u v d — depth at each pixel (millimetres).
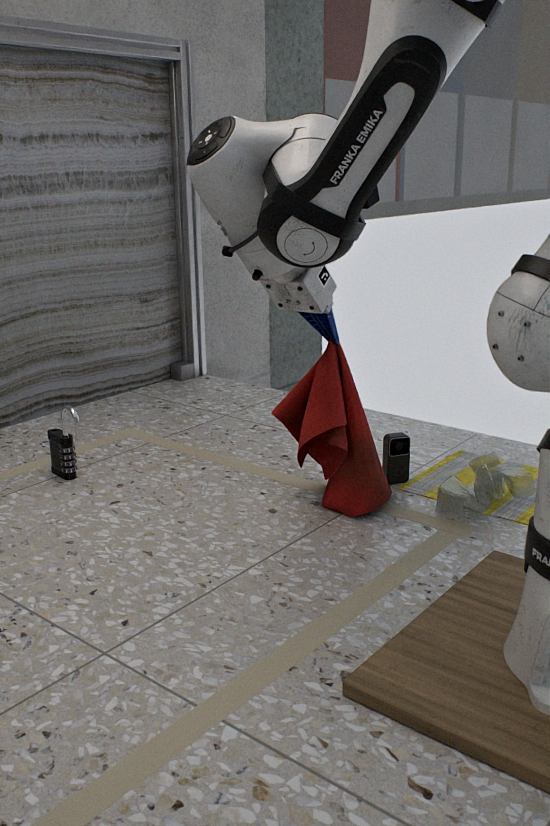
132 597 915
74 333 1594
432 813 606
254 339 2180
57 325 1559
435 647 783
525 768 629
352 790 630
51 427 1505
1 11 1451
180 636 839
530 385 608
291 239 785
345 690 737
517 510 1123
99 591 928
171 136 1697
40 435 1461
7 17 1320
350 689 732
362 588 928
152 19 1718
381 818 602
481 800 617
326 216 765
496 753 644
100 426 1507
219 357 2084
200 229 1759
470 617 834
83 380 1633
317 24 2143
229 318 2086
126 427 1499
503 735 662
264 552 1016
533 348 583
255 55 1982
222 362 2096
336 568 974
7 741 687
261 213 792
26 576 964
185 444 1405
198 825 598
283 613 879
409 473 1264
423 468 1283
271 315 2218
